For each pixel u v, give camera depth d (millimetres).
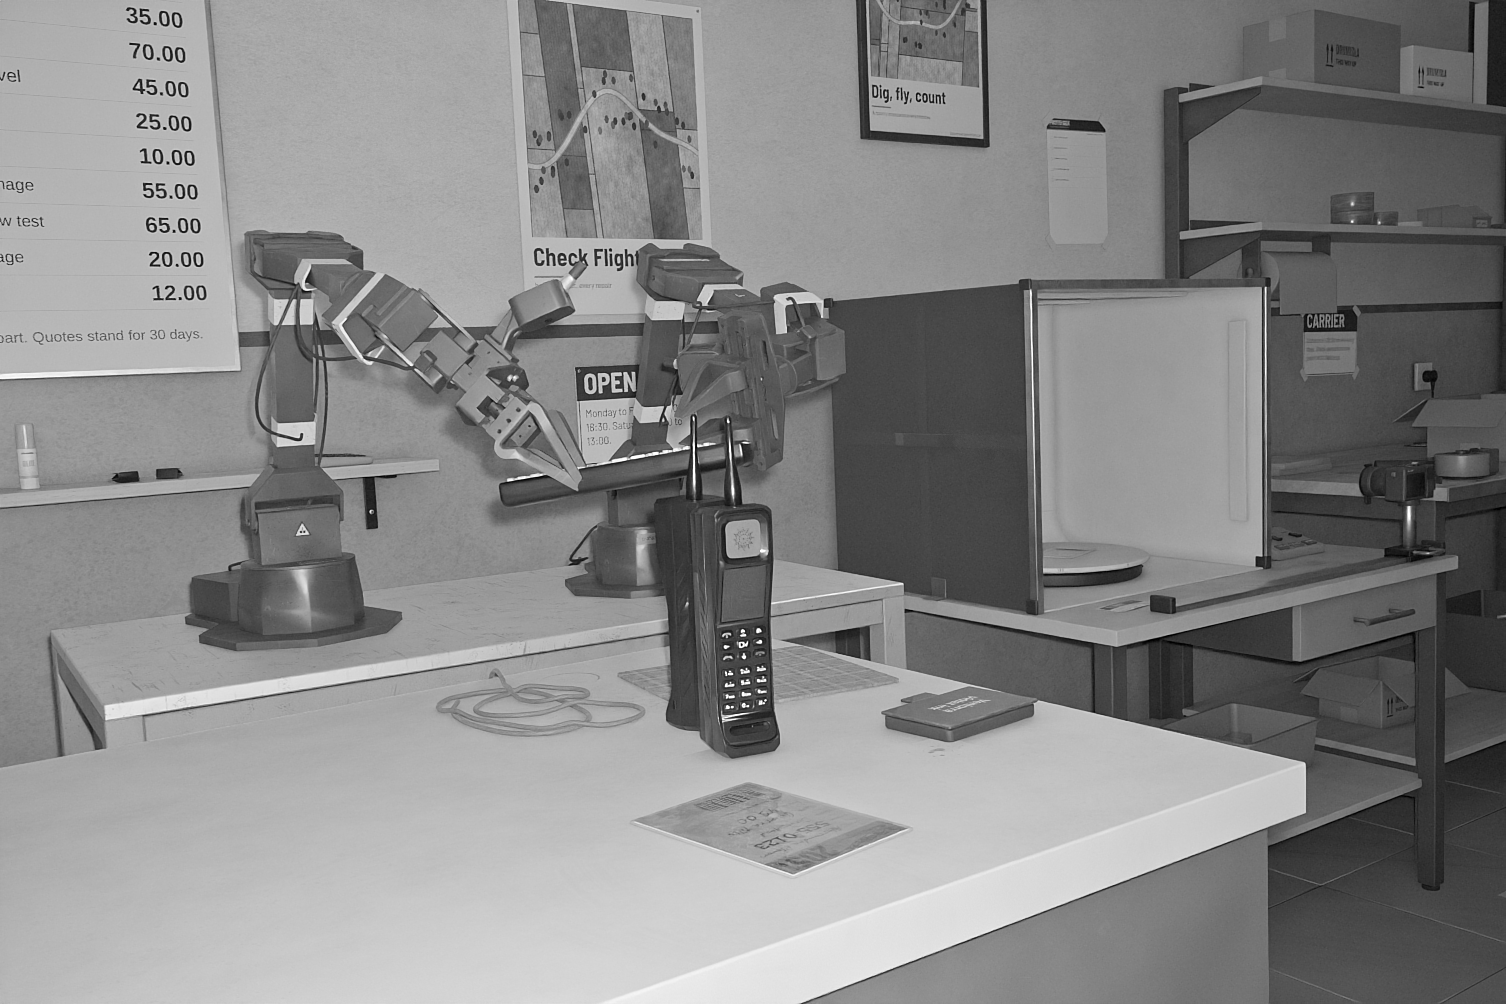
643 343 1711
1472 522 4594
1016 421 2541
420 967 722
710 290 1541
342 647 1477
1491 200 4534
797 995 742
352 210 2374
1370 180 4132
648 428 1750
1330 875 3183
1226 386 2960
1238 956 1024
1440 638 3013
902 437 2787
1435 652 3008
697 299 1556
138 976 728
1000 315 2548
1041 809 925
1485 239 4135
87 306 2135
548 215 2584
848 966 762
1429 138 4300
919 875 818
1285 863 3266
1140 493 3171
